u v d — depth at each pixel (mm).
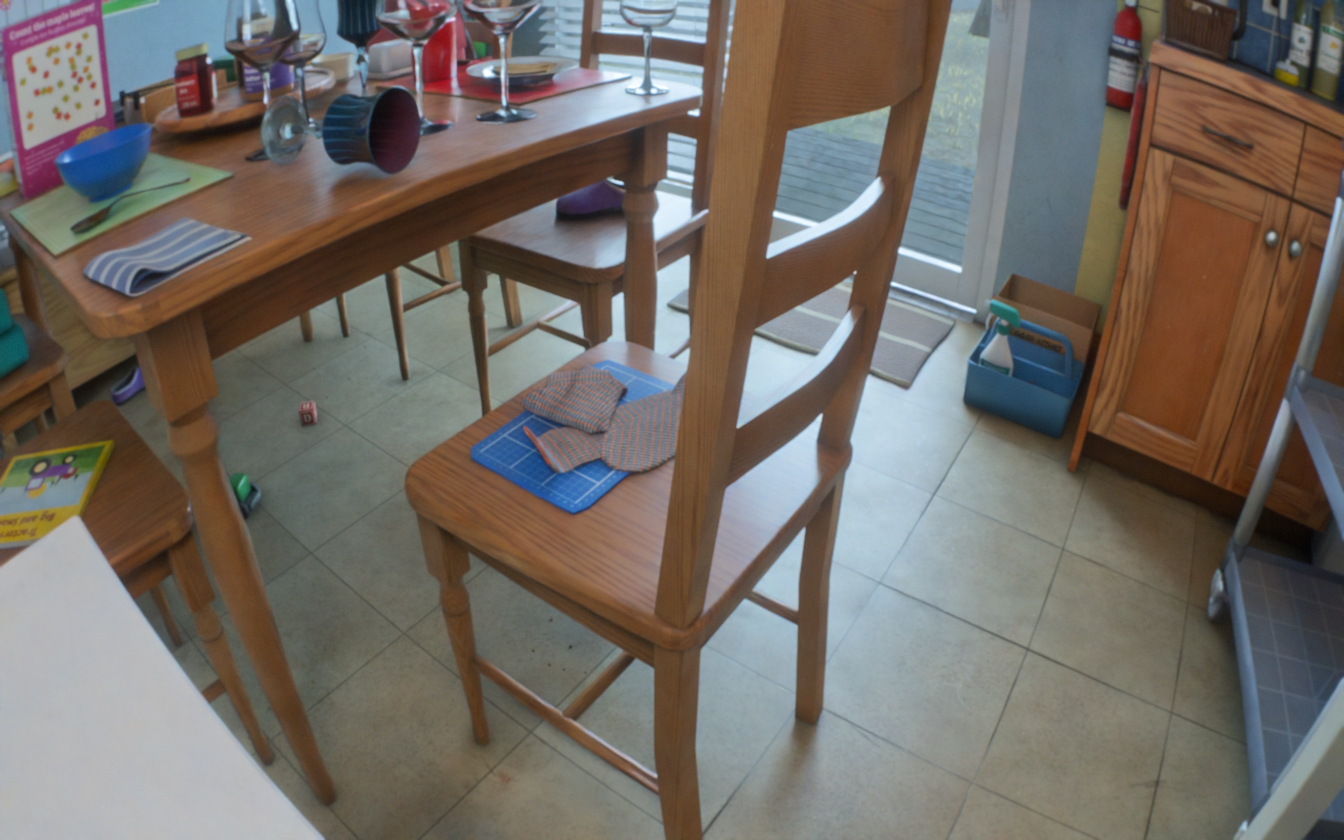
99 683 187
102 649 197
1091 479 1701
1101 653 1275
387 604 1366
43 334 1220
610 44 1672
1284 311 1266
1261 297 1291
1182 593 1383
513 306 2197
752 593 1162
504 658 1283
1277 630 1108
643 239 1280
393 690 1211
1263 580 1215
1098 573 1445
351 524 1537
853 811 1057
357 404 1898
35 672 184
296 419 1839
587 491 887
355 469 1685
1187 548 1494
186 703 187
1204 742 1085
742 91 481
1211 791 1004
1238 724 1102
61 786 156
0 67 831
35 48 845
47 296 1665
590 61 1699
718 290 555
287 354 2104
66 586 216
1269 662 1052
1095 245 2021
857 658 1296
